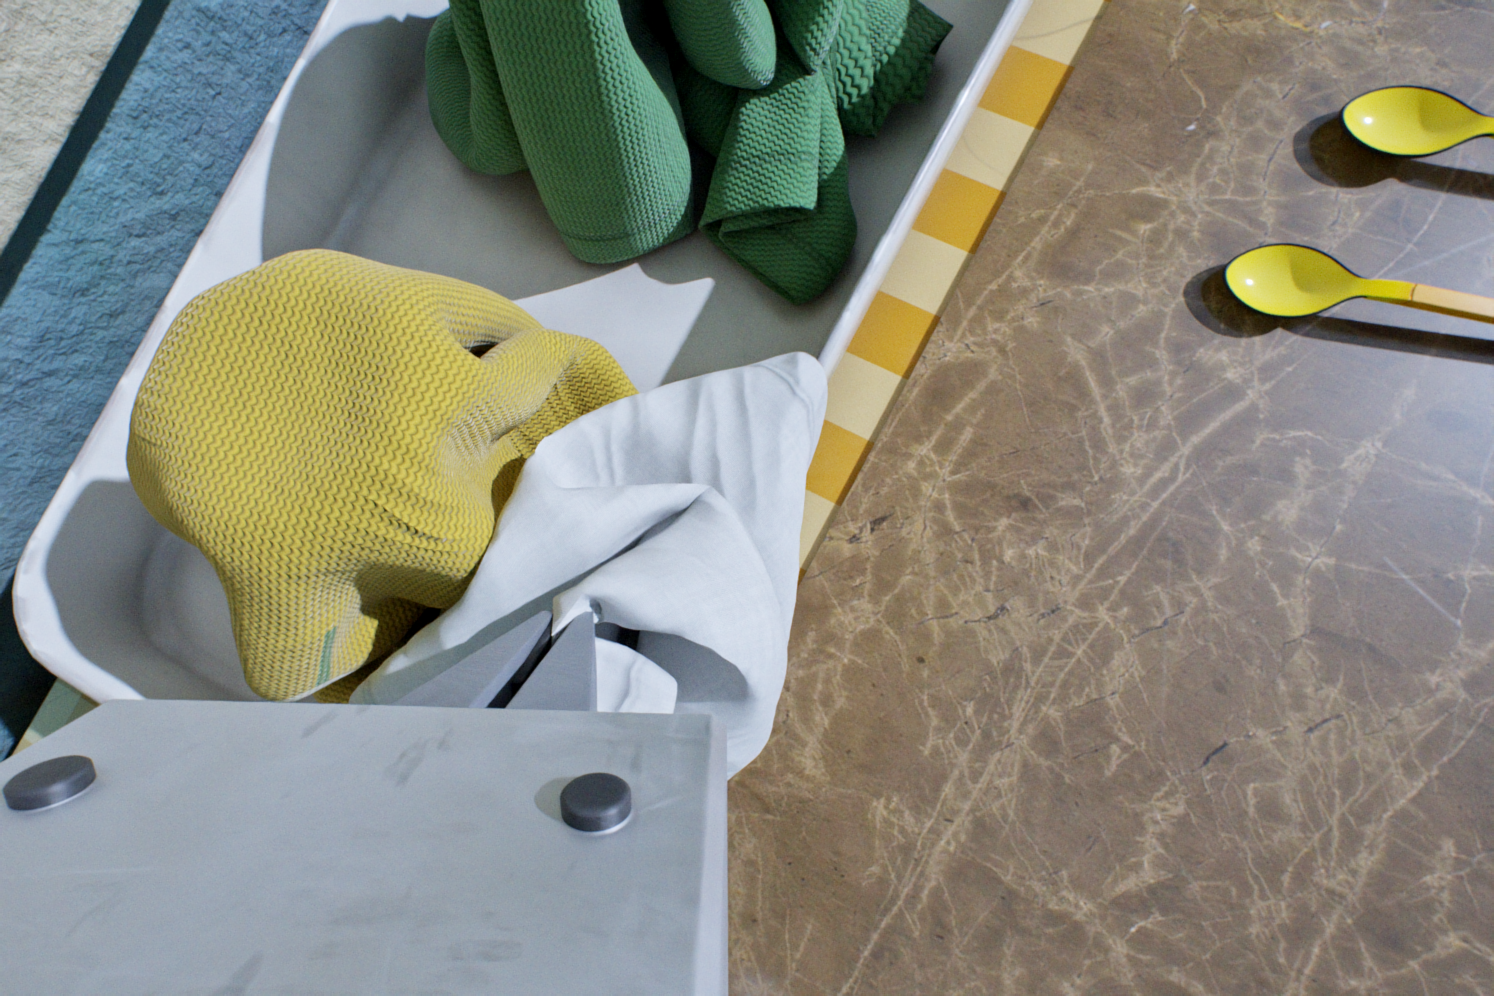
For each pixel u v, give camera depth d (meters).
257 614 0.161
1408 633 0.213
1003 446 0.234
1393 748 0.211
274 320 0.153
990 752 0.225
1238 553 0.221
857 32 0.229
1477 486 0.215
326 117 0.245
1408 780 0.210
